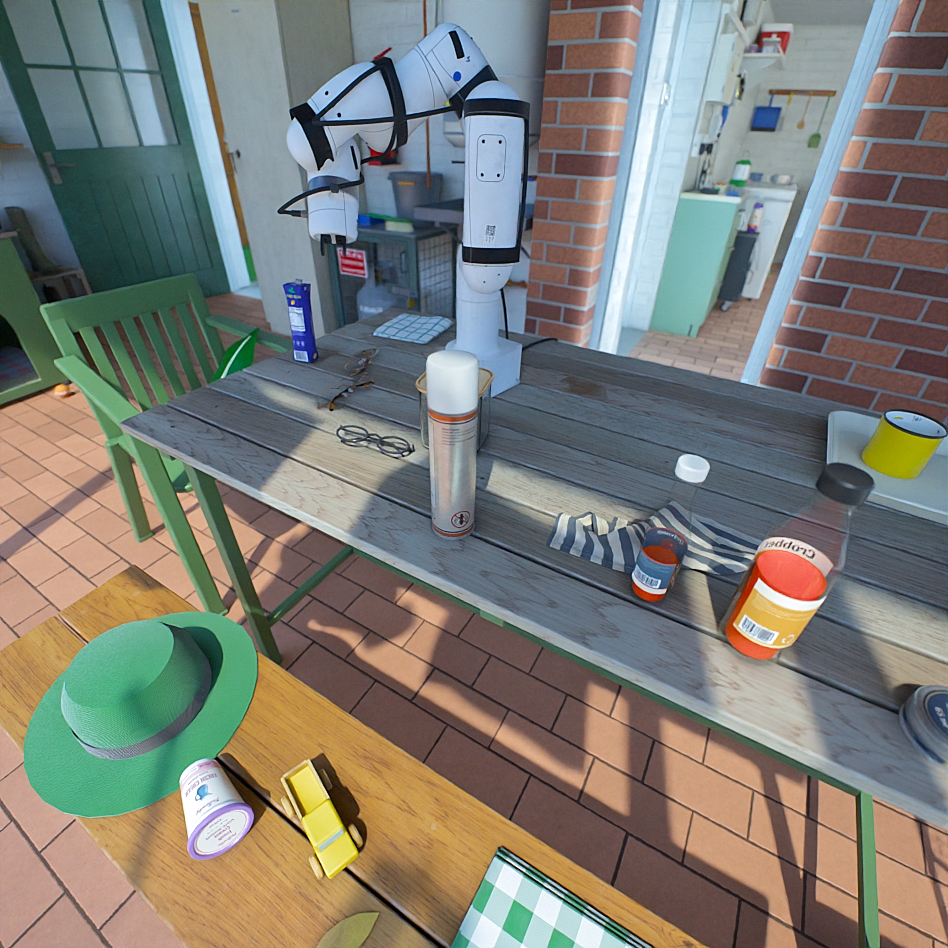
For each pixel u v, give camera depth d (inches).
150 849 22.42
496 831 23.47
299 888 21.44
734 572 22.16
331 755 26.25
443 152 100.51
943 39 48.53
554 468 29.10
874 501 26.46
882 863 36.25
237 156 103.71
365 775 25.46
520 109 24.25
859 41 167.77
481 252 27.78
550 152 74.53
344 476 28.10
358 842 22.29
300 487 27.19
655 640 19.40
